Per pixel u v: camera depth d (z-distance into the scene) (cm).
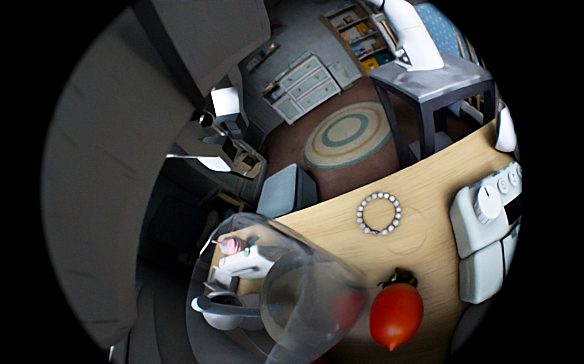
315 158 150.1
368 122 117.3
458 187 8.5
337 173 115.8
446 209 9.4
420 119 20.7
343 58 167.4
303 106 222.8
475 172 6.2
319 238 22.3
